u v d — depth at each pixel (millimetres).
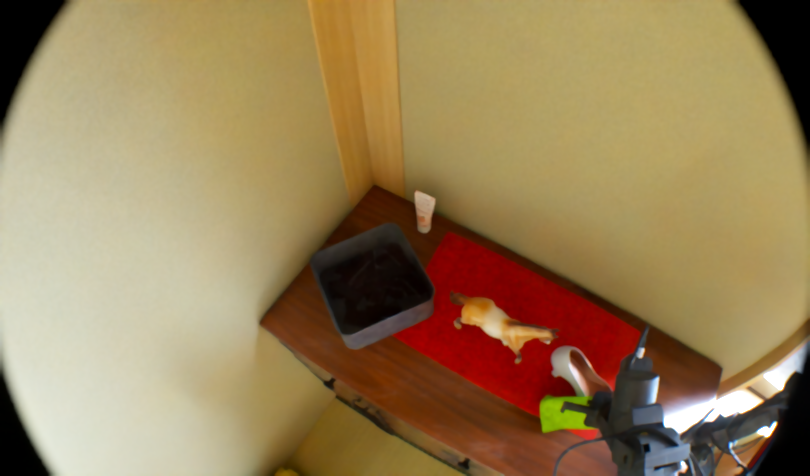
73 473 391
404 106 759
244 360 874
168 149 453
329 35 607
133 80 347
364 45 670
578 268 833
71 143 303
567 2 406
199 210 561
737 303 566
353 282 861
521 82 563
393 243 931
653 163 517
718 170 433
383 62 683
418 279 877
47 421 337
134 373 545
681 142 453
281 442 1342
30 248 287
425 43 604
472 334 817
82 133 313
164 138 438
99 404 472
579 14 411
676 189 519
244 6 430
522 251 912
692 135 430
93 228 385
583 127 558
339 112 756
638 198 588
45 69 208
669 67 381
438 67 633
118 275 455
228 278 700
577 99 525
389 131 838
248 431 1051
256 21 466
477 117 677
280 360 1045
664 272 666
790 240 372
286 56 559
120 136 370
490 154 732
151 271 515
